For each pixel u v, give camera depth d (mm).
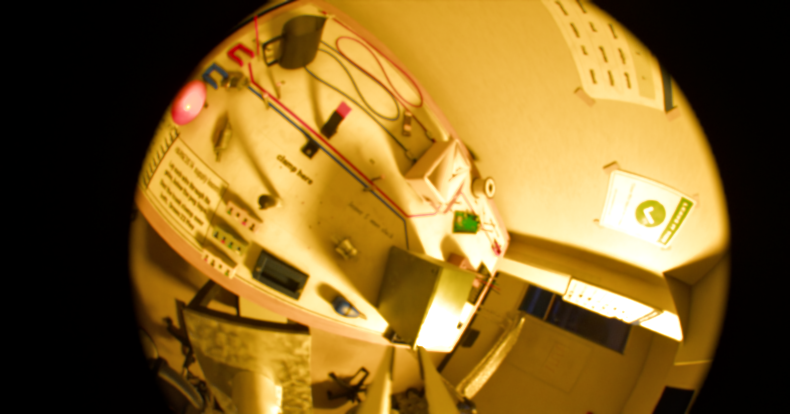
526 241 733
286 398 295
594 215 347
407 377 1927
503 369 1829
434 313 269
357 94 206
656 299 239
